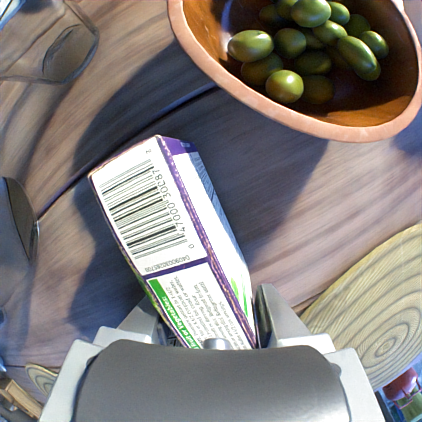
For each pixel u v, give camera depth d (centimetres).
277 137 12.7
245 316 7.5
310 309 15.2
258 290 10.0
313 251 14.5
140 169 5.9
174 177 6.1
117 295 15.4
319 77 9.5
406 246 13.9
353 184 13.4
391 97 7.9
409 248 14.0
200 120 12.5
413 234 13.7
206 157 13.0
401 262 14.3
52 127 12.2
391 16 5.9
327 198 13.6
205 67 6.7
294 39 8.0
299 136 12.7
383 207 13.8
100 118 12.3
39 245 14.5
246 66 9.3
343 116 9.3
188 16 6.6
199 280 6.9
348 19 7.1
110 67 11.4
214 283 6.9
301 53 9.0
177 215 6.3
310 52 9.2
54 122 12.1
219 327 7.4
